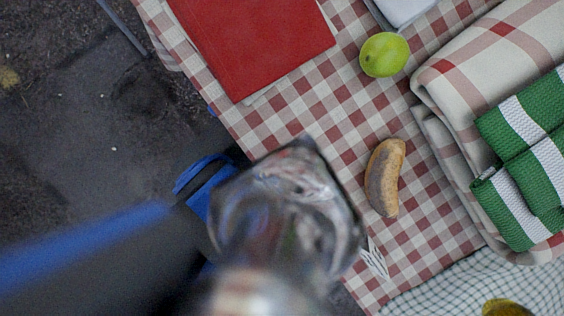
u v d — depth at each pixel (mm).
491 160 300
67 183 1052
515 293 444
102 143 1037
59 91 988
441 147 350
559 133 257
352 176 378
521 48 289
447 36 355
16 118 991
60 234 1086
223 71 328
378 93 360
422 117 359
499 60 291
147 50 991
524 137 265
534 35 291
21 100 981
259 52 328
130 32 880
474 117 289
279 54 331
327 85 351
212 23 317
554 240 308
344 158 372
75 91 993
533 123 267
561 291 453
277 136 357
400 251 409
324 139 364
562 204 274
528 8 308
